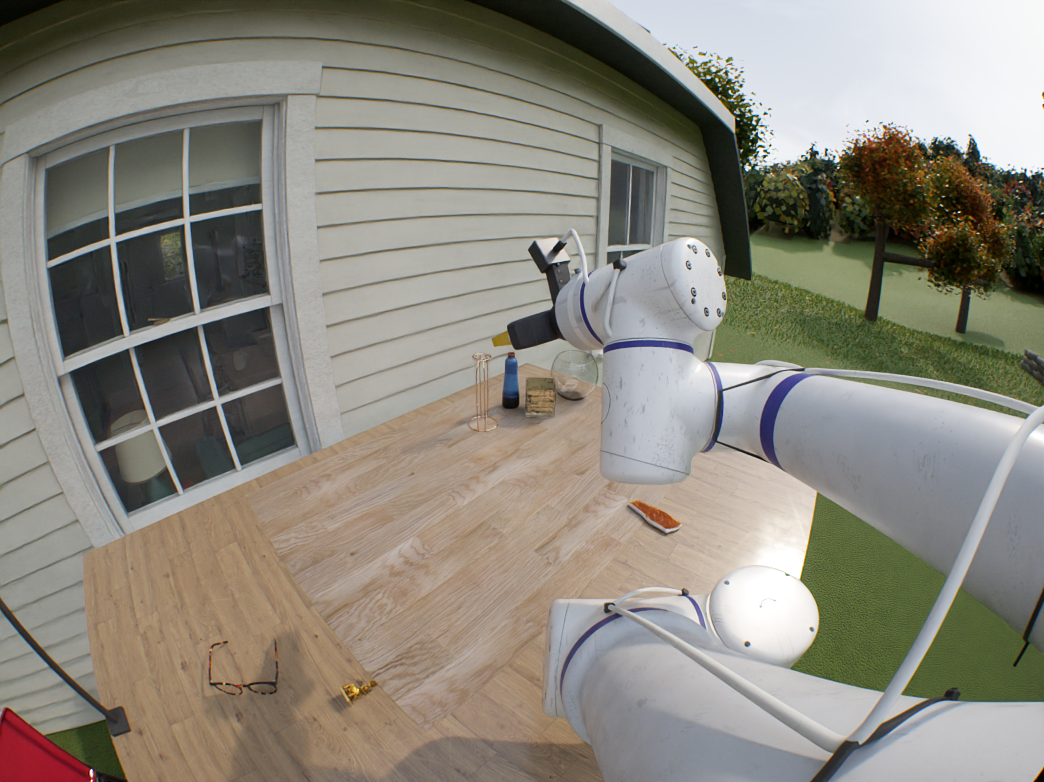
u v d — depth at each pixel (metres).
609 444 0.402
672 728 0.127
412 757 0.418
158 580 0.617
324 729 0.435
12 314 0.382
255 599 0.655
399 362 1.429
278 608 0.648
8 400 0.408
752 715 0.100
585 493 1.040
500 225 1.589
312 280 1.078
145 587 0.584
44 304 0.501
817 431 0.247
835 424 0.228
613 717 0.183
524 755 0.434
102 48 0.310
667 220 2.682
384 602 0.705
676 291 0.354
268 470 1.234
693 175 2.922
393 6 0.898
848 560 1.639
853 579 1.506
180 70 0.539
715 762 0.085
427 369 1.540
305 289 1.070
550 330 0.549
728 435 0.379
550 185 1.726
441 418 1.395
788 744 0.069
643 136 2.196
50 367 0.546
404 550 0.842
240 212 0.910
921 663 0.838
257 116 0.824
